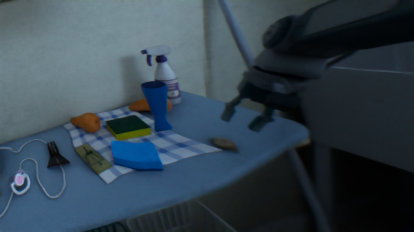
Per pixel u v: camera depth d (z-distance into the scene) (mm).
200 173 353
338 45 231
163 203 329
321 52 266
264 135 387
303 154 726
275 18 654
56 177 454
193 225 712
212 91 684
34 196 421
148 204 331
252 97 333
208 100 554
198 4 642
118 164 426
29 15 634
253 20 653
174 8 641
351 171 741
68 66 660
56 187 426
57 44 649
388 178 749
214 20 650
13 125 684
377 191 754
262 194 746
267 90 317
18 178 448
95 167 434
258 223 763
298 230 756
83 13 637
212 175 343
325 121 600
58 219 354
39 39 645
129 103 683
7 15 632
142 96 680
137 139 489
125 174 402
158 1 637
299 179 555
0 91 666
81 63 659
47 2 629
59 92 671
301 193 749
